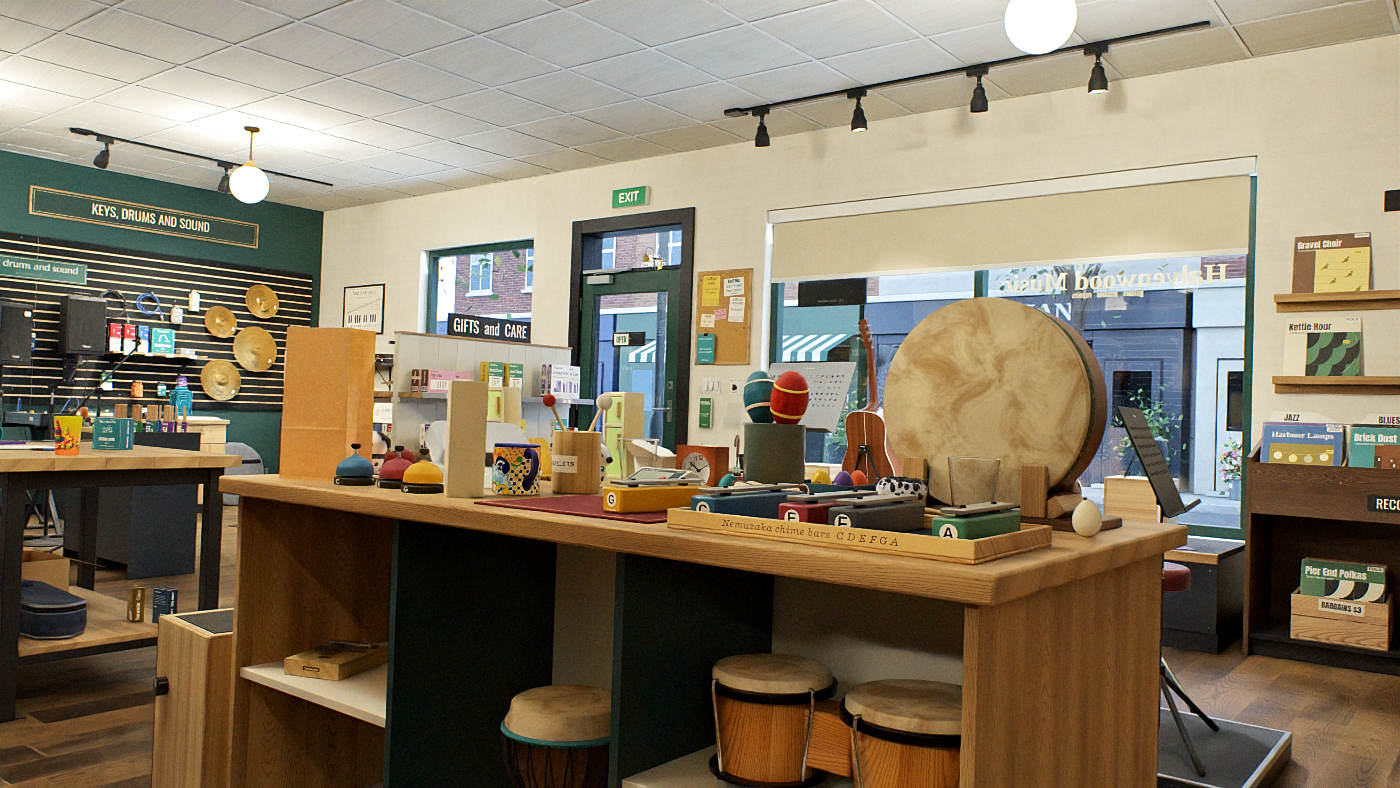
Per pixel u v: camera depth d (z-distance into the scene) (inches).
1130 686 64.81
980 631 46.48
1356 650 174.57
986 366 68.82
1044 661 52.87
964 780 46.45
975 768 46.24
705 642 65.50
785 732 57.50
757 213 280.78
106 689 138.93
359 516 94.47
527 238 338.65
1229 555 190.63
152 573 224.94
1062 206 231.08
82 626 133.83
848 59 216.44
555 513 64.51
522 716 67.50
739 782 57.55
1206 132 212.05
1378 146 193.60
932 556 48.79
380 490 76.97
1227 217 210.28
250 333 386.16
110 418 148.35
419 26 205.86
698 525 57.14
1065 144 229.82
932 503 73.43
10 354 305.98
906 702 53.79
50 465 125.92
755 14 193.94
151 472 137.16
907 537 49.59
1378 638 173.89
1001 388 68.13
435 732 75.31
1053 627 53.84
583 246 321.08
